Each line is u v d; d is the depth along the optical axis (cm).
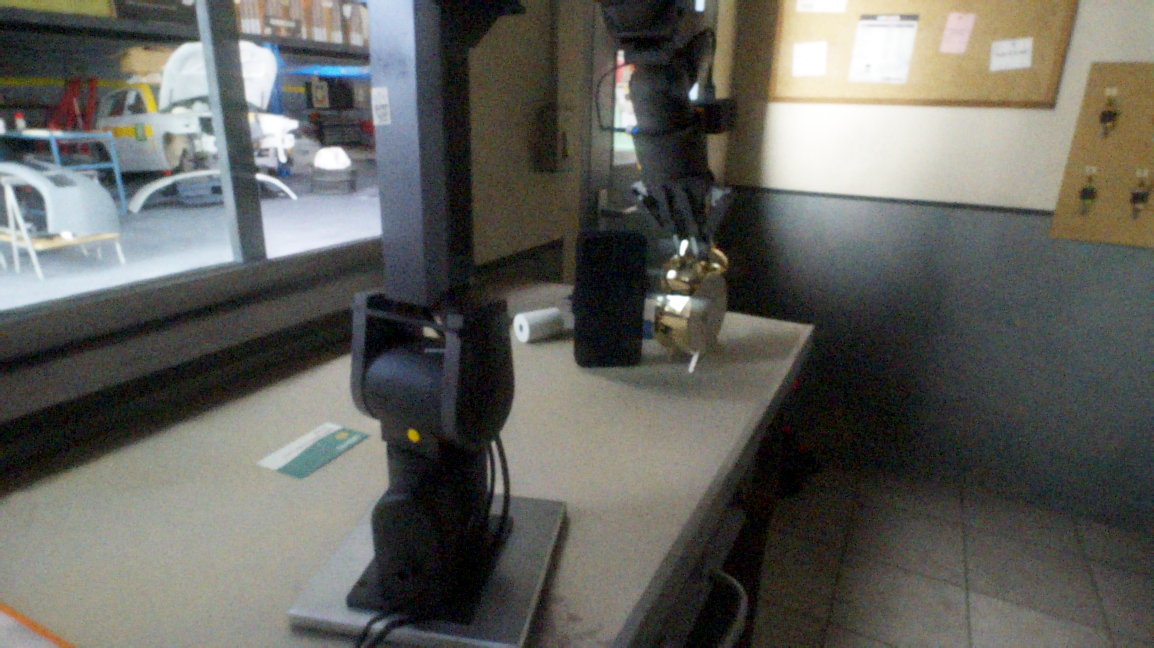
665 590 42.5
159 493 50.8
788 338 88.6
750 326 93.2
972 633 161.2
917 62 194.9
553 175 126.0
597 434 61.6
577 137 131.9
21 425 54.2
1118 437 196.8
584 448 59.0
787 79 214.2
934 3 188.7
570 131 120.1
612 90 142.3
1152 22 167.3
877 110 204.9
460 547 39.8
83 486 51.4
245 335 72.1
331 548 45.0
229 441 58.9
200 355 67.7
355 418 63.7
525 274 123.1
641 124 63.8
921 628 162.7
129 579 41.5
